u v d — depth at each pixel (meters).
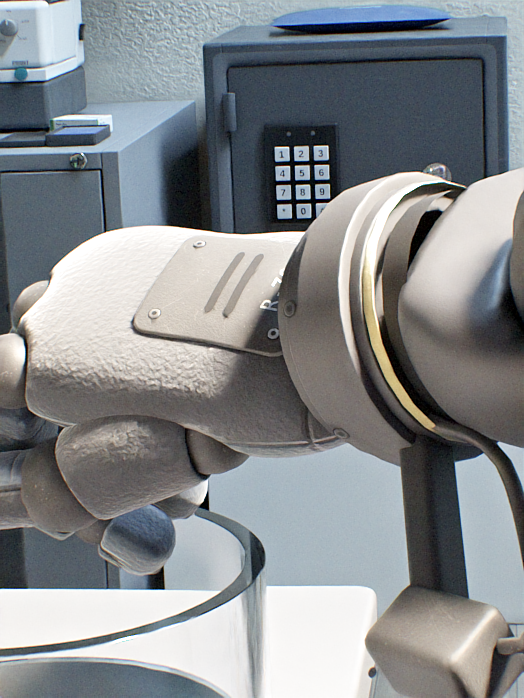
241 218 2.704
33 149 2.498
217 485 2.775
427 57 2.624
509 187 0.430
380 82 2.639
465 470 2.728
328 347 0.421
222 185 2.693
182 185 2.912
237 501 2.777
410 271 0.417
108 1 3.027
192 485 0.467
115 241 0.488
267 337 0.448
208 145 2.685
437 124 2.643
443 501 0.418
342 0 2.986
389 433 0.425
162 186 2.746
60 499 0.469
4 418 0.479
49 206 2.472
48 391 0.467
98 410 0.462
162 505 0.518
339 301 0.419
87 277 0.479
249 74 2.657
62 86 2.754
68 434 0.469
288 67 2.649
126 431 0.459
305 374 0.432
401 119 2.647
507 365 0.391
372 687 2.573
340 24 2.721
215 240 0.476
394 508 2.752
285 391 0.444
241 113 2.671
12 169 2.467
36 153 2.459
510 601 2.764
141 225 2.587
